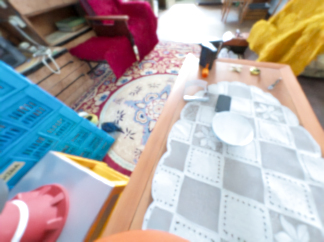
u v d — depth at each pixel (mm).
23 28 945
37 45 1078
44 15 1228
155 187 287
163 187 286
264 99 447
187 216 254
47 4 980
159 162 324
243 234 230
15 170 387
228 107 389
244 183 286
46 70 927
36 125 407
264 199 263
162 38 2165
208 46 525
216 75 566
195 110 437
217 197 272
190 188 286
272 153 326
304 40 611
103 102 1177
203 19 2760
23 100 364
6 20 917
